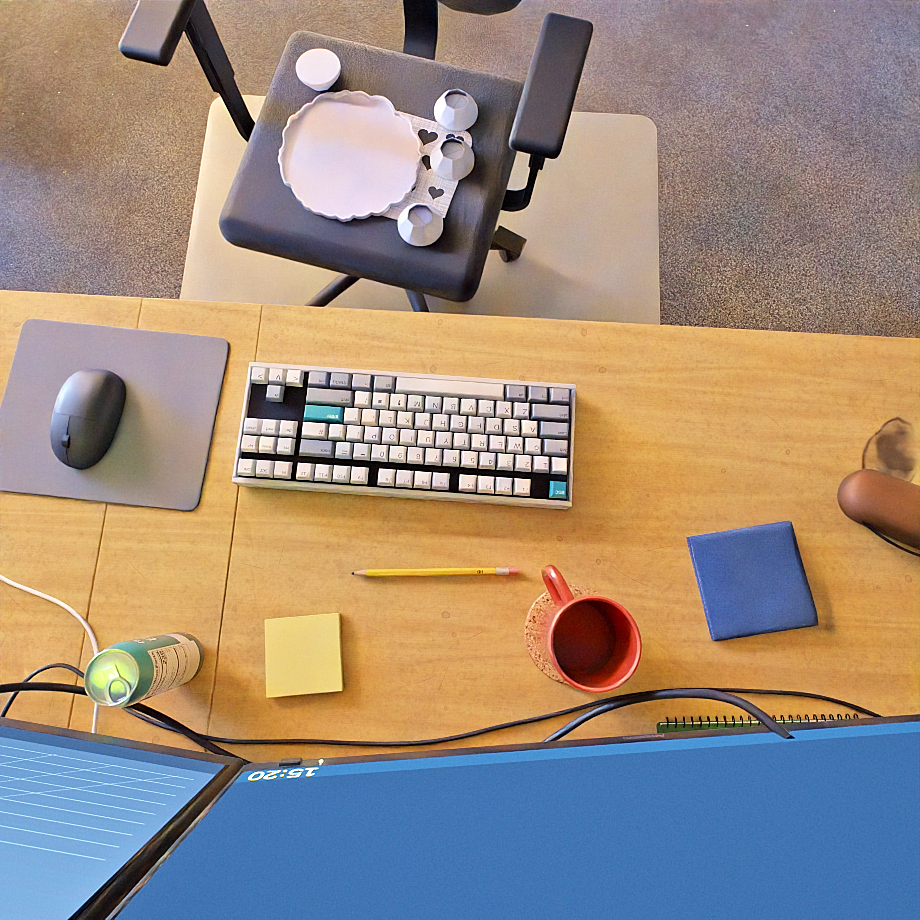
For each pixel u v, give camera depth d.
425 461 0.633
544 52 0.859
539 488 0.638
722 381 0.682
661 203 1.567
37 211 1.555
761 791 0.309
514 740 0.605
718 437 0.669
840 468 0.663
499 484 0.625
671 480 0.659
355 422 0.641
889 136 1.611
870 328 1.499
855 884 0.227
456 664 0.619
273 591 0.633
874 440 0.669
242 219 1.069
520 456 0.631
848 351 0.690
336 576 0.637
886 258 1.538
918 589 0.637
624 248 1.541
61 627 0.625
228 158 1.589
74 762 0.396
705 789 0.315
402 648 0.622
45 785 0.361
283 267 1.526
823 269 1.531
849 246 1.545
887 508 0.613
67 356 0.682
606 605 0.560
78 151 1.591
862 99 1.633
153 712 0.584
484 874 0.250
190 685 0.614
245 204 1.074
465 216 1.071
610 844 0.267
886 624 0.629
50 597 0.628
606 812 0.297
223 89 1.065
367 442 0.641
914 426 0.673
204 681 0.615
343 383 0.646
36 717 0.608
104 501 0.649
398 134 1.100
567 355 0.688
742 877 0.236
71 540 0.643
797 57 1.660
